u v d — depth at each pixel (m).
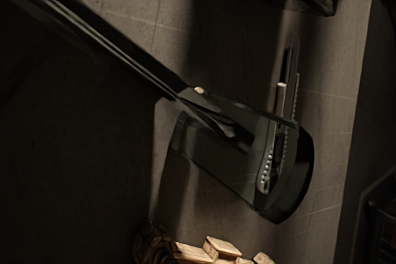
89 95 0.237
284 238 0.471
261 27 0.338
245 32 0.325
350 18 0.449
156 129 0.282
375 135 2.645
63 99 0.226
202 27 0.289
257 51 0.343
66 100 0.228
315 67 0.421
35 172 0.225
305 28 0.388
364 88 2.317
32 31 0.204
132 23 0.246
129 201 0.281
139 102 0.265
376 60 2.338
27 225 0.230
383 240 2.877
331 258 0.601
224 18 0.303
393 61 2.538
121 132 0.261
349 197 2.592
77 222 0.254
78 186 0.248
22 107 0.211
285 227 0.465
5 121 0.206
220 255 0.351
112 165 0.263
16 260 0.231
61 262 0.253
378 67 2.387
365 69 2.259
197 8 0.281
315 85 0.431
